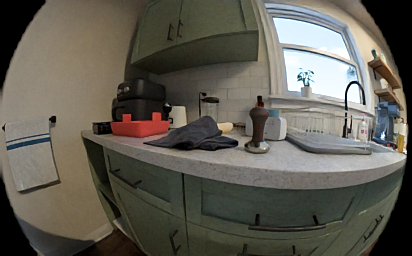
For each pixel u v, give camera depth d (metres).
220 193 0.202
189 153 0.215
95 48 0.481
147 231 0.363
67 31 0.202
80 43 0.353
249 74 0.688
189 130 0.258
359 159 0.100
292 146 0.264
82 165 0.520
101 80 0.610
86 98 0.529
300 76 0.577
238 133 0.521
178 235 0.272
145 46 0.619
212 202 0.220
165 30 0.546
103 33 0.484
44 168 0.217
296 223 0.151
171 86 0.930
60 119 0.368
